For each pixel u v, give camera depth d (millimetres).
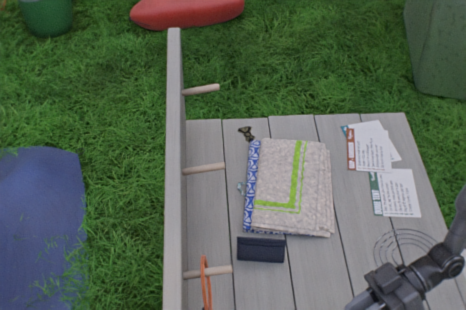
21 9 3262
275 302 1334
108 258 2362
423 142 2805
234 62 3199
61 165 2644
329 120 1727
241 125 1712
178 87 1373
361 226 1476
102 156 2730
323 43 3244
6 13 3478
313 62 3166
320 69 3105
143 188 2599
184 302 1131
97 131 2834
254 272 1386
